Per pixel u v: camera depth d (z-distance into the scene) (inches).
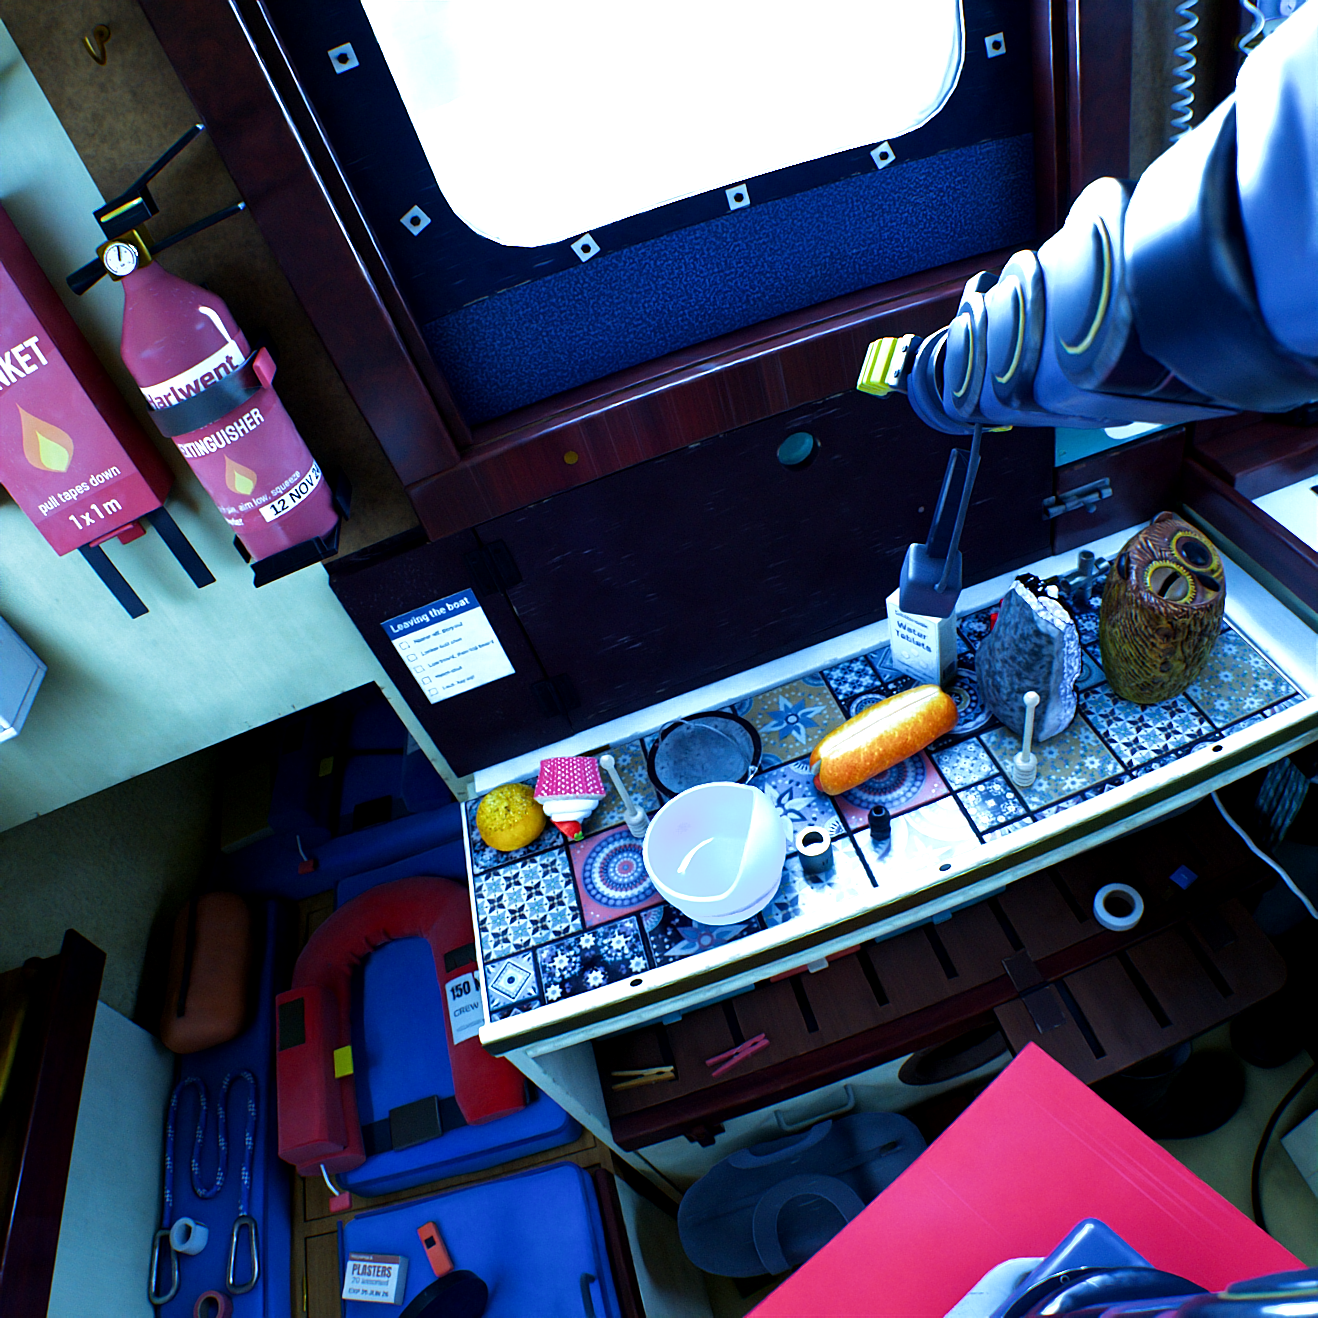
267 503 23.40
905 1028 34.96
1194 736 27.71
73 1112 33.10
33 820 49.65
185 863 57.94
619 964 28.28
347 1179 38.85
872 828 28.20
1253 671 28.69
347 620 30.73
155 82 18.32
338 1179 39.02
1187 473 33.67
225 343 20.91
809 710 33.74
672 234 25.62
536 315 26.44
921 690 30.25
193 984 45.40
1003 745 29.97
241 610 29.37
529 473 27.61
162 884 55.70
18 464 22.07
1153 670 27.47
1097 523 34.91
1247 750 26.35
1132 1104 39.33
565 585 31.14
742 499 30.39
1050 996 33.86
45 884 48.48
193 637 29.58
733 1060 35.84
